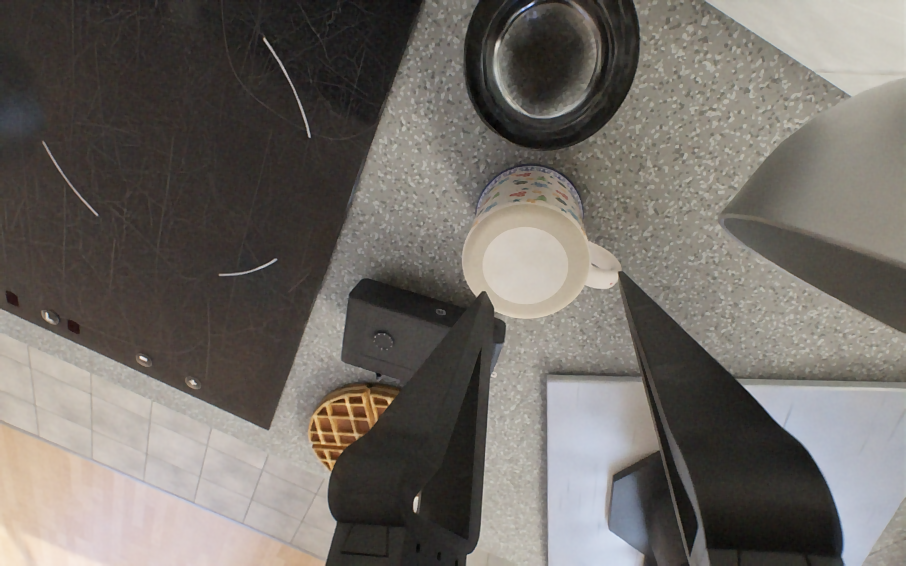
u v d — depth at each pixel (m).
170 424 2.058
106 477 2.401
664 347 0.101
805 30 0.211
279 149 0.333
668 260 0.335
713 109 0.279
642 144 0.296
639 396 0.391
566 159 0.309
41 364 1.979
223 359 0.462
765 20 0.228
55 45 0.319
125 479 2.380
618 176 0.309
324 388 0.467
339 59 0.294
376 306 0.344
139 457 2.246
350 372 0.449
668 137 0.291
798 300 0.335
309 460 0.536
